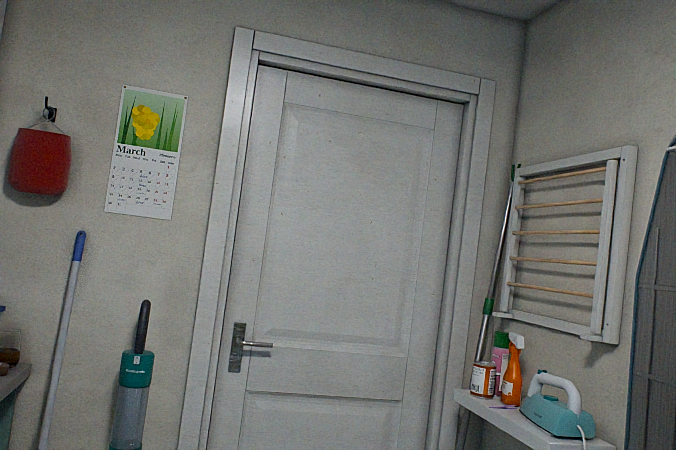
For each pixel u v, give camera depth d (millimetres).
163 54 1973
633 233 1597
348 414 2147
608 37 1810
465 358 2209
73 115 1902
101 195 1917
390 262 2198
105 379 1907
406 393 2198
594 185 1780
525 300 2054
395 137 2216
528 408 1722
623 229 1603
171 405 1954
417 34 2193
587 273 1757
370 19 2150
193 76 1995
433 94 2209
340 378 2139
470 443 2206
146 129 1952
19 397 1846
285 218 2108
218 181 1993
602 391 1630
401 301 2209
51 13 1893
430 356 2224
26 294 1857
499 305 2217
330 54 2097
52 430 1866
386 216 2199
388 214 2201
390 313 2194
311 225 2130
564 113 1979
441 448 2163
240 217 2066
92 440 1893
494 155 2257
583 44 1928
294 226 2115
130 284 1932
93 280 1905
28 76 1873
